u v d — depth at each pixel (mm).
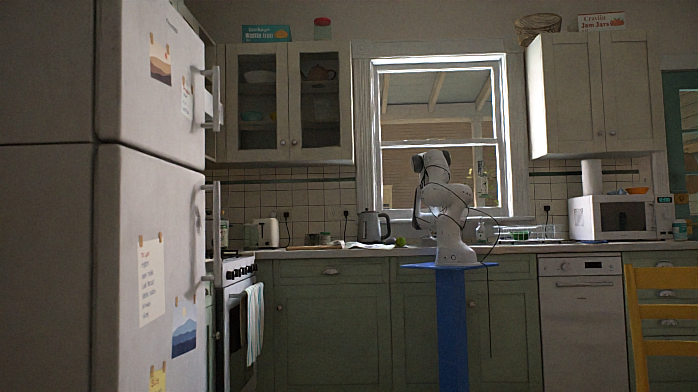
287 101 3045
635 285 1576
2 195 1081
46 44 1102
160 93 1313
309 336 2684
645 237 2831
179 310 1405
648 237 2831
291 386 2661
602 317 2636
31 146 1087
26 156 1086
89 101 1091
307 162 3113
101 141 1129
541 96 3037
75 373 1049
